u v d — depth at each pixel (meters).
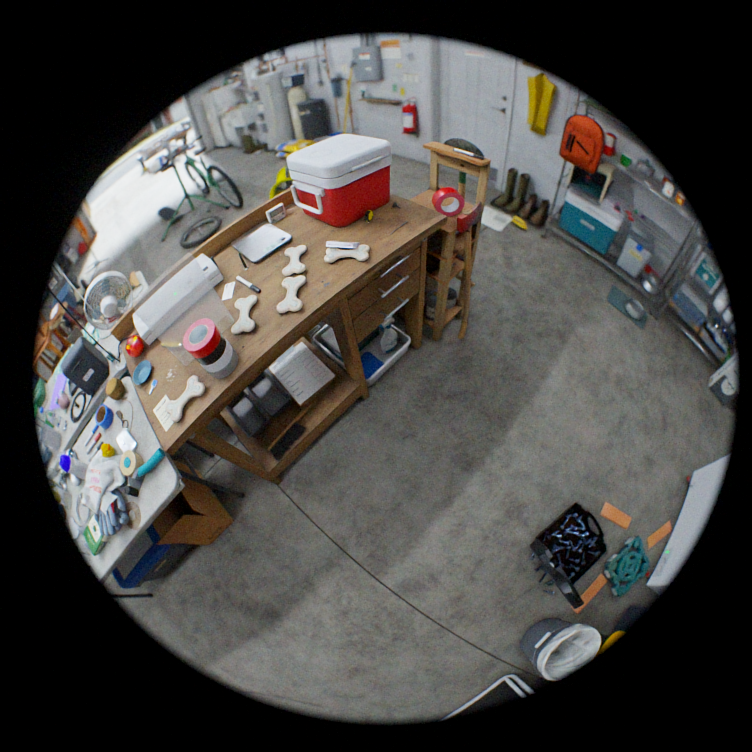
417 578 1.284
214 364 0.733
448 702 0.879
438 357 1.824
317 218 1.082
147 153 4.445
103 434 0.892
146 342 0.843
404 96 2.353
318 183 0.884
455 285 2.077
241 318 0.852
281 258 0.996
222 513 1.374
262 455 1.401
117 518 0.692
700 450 1.366
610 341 1.825
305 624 1.169
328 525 1.427
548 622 1.017
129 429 0.900
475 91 1.929
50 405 0.962
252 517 1.446
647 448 1.455
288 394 1.457
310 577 1.299
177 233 2.786
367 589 1.267
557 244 2.297
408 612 1.198
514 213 2.501
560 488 1.428
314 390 1.486
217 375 0.775
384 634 1.142
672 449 1.419
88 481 0.695
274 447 1.377
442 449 1.580
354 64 2.090
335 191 0.899
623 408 1.596
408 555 1.342
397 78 2.153
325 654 1.080
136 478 0.775
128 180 5.277
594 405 1.625
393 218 1.065
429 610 1.197
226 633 1.101
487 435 1.598
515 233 2.354
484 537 1.356
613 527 1.275
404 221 1.053
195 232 2.717
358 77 2.282
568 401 1.650
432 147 1.059
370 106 2.720
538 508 1.394
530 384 1.715
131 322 0.904
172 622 1.081
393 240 1.001
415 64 1.870
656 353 1.761
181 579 1.243
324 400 1.517
